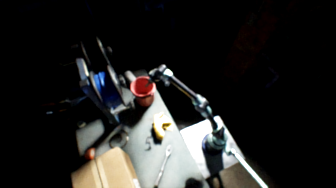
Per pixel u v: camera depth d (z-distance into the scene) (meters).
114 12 3.366
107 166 0.739
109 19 3.227
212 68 2.499
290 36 1.355
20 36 2.870
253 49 1.474
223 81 2.113
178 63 2.627
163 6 2.615
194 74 2.509
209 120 0.886
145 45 2.839
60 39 2.546
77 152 1.827
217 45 2.164
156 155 1.032
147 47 2.813
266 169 1.789
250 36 1.449
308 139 1.992
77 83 1.705
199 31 2.430
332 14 1.535
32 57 2.587
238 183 1.705
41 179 1.671
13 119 1.728
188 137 1.241
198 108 0.824
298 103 2.275
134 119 1.163
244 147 1.914
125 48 2.782
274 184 1.710
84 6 3.455
